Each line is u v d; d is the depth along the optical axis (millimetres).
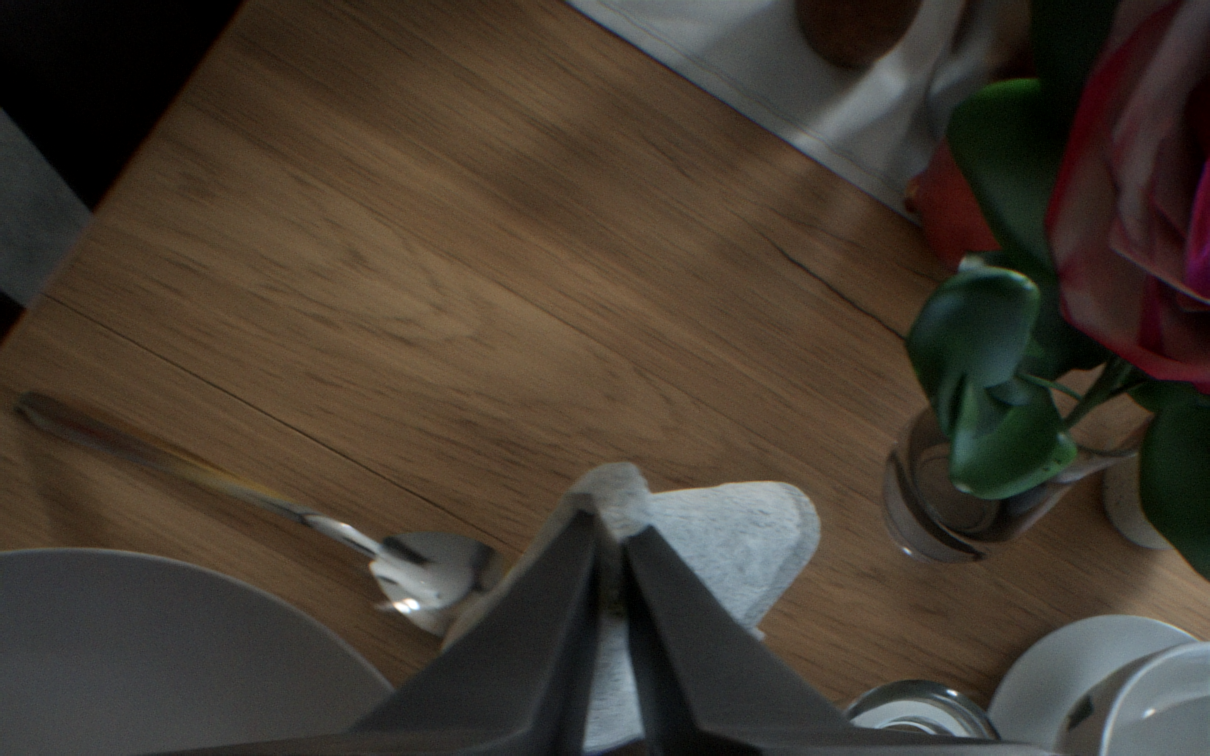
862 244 357
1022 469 218
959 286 192
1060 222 123
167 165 308
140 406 300
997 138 178
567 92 338
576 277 333
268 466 307
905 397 356
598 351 333
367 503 312
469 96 331
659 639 91
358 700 288
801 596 341
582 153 337
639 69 344
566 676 92
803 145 355
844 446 349
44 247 985
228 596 280
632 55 344
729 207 347
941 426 203
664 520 124
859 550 347
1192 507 202
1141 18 114
